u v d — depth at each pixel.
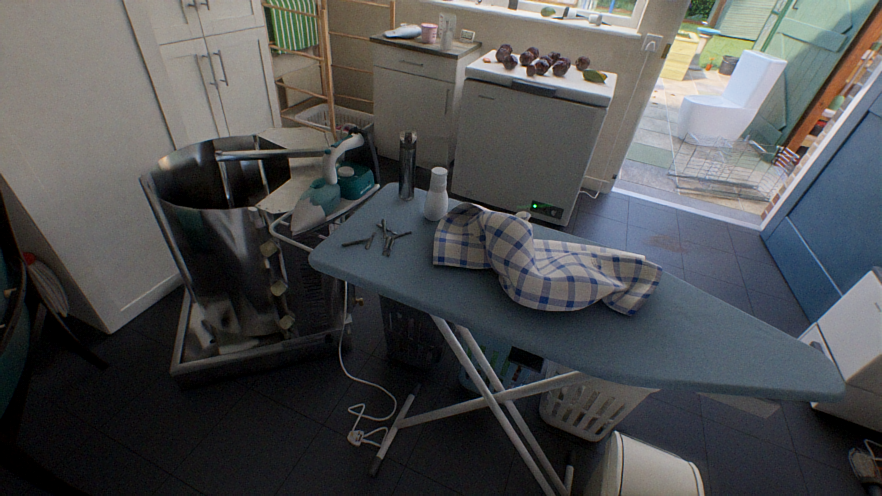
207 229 1.209
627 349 0.688
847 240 2.042
